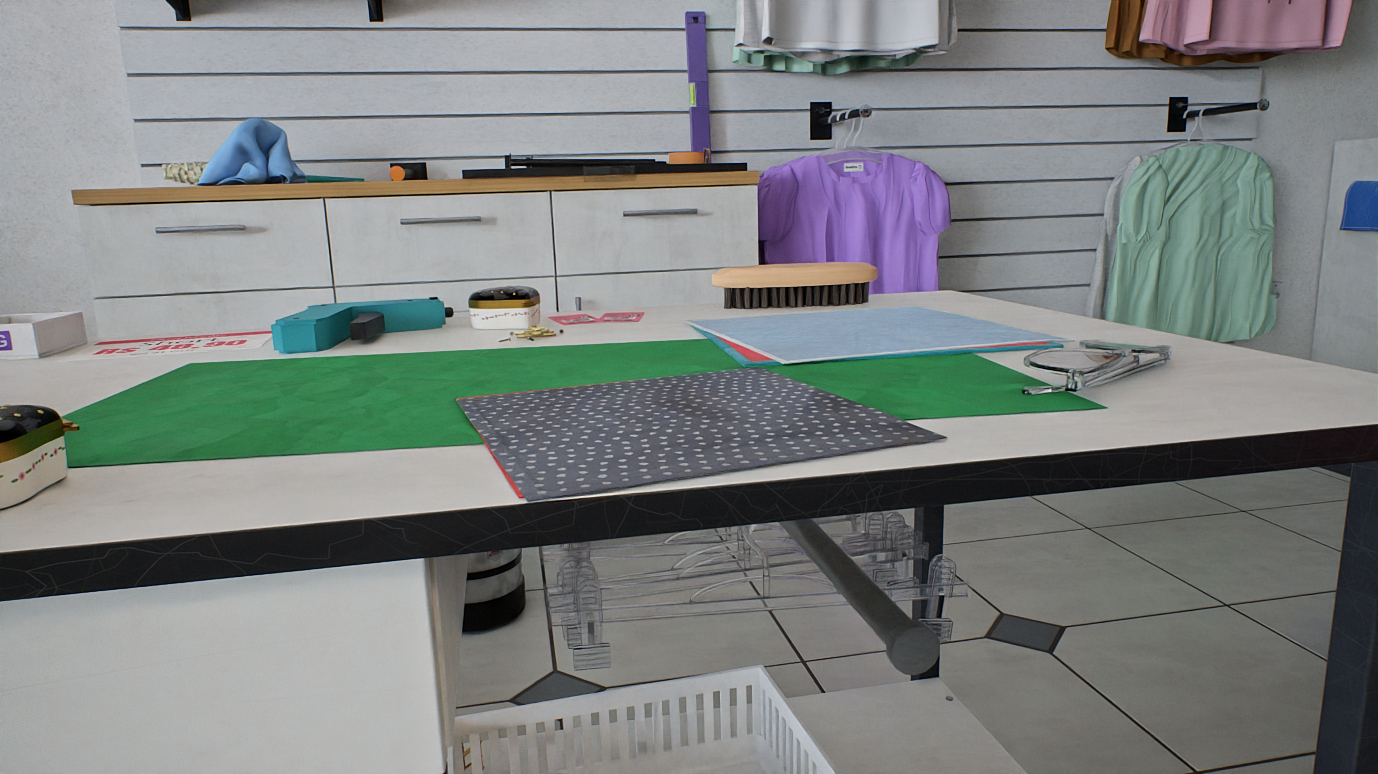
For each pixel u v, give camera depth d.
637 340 0.728
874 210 2.215
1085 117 2.536
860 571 0.530
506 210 1.884
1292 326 2.831
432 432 0.453
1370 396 0.468
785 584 1.779
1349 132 2.734
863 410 0.460
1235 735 1.251
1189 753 1.215
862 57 2.326
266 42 2.101
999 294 2.592
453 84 2.198
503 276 1.909
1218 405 0.459
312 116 2.152
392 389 0.562
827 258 2.209
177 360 0.703
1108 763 1.200
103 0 2.038
